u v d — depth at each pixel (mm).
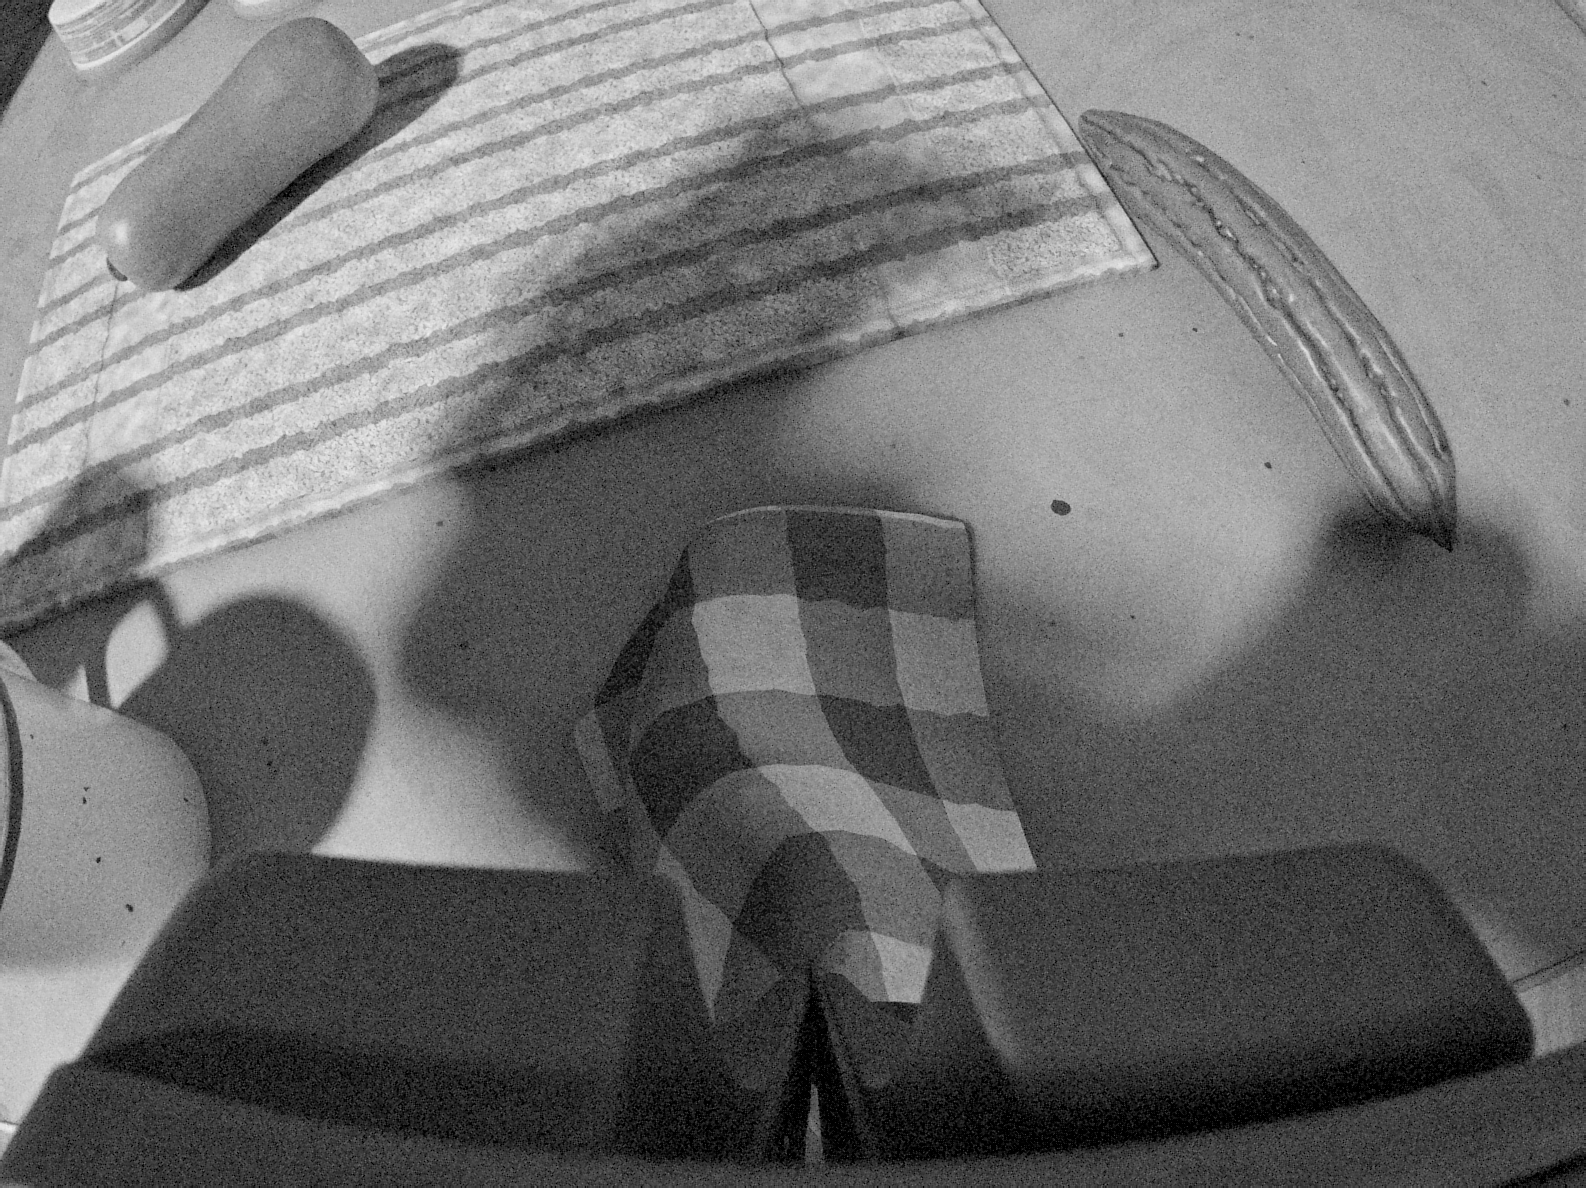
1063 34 327
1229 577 240
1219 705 227
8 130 396
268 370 288
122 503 274
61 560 268
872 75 317
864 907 133
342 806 234
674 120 314
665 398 269
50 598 263
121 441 284
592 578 254
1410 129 302
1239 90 312
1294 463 251
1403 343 264
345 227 310
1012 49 319
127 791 200
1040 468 256
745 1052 76
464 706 243
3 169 379
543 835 228
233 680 250
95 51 377
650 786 182
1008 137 300
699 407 271
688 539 256
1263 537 243
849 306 276
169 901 210
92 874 180
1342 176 293
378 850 229
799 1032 90
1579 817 204
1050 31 328
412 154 322
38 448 289
